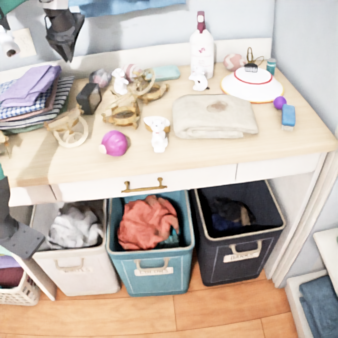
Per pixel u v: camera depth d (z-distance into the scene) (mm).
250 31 1076
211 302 1307
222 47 1086
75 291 1371
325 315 977
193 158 747
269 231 1042
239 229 1378
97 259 1151
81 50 1118
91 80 1049
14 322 1319
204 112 800
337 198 839
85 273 1234
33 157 830
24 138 906
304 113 831
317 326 958
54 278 1261
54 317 1333
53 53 1119
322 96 808
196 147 776
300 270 1175
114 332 1255
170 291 1329
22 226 637
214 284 1346
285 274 1198
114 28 1065
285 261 1172
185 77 1064
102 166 767
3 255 1524
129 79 1060
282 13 955
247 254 1157
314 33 779
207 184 851
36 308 1374
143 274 1189
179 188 872
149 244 1156
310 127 780
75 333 1265
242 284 1348
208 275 1273
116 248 1236
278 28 1017
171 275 1201
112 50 1125
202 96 871
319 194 873
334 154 759
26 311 1363
